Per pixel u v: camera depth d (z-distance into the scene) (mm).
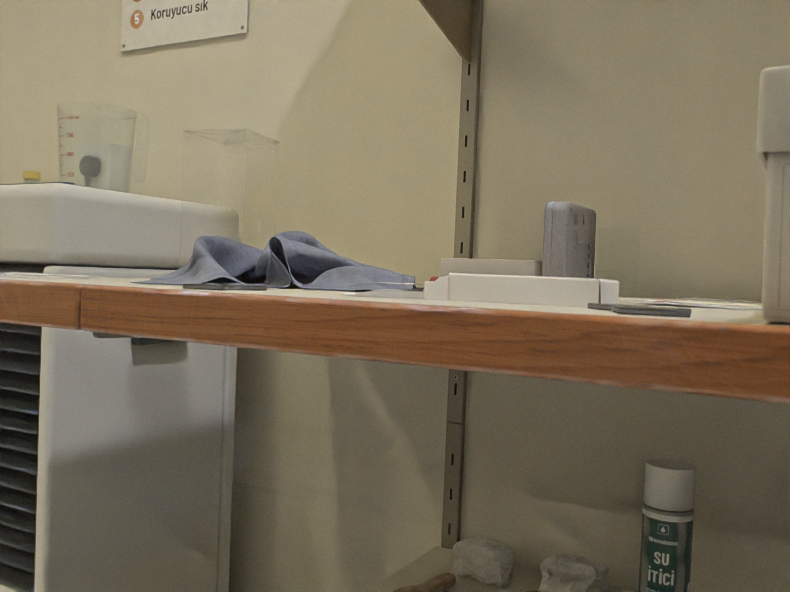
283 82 1244
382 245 1156
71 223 917
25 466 936
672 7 955
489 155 1073
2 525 980
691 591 945
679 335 335
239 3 1281
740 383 324
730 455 924
